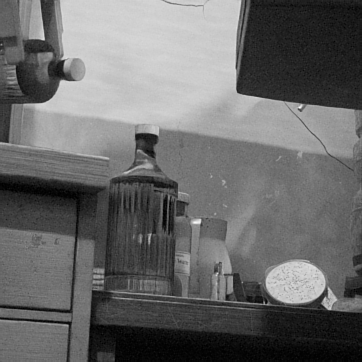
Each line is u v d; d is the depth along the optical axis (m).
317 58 0.938
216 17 1.884
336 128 1.954
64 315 1.088
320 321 1.265
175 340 1.439
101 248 1.712
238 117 1.867
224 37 1.884
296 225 1.879
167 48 1.830
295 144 1.908
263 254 1.840
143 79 1.799
